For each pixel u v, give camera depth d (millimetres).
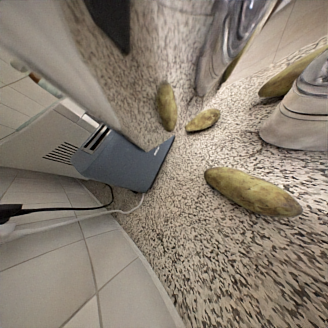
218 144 235
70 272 147
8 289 130
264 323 126
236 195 143
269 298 128
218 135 248
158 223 215
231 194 149
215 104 312
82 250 175
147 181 237
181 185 231
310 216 138
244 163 189
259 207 129
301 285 125
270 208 123
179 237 183
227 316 135
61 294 130
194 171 232
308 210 140
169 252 181
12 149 320
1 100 540
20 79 568
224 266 145
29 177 439
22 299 125
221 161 211
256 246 141
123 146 161
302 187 149
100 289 140
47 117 277
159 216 222
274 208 122
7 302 123
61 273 144
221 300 139
